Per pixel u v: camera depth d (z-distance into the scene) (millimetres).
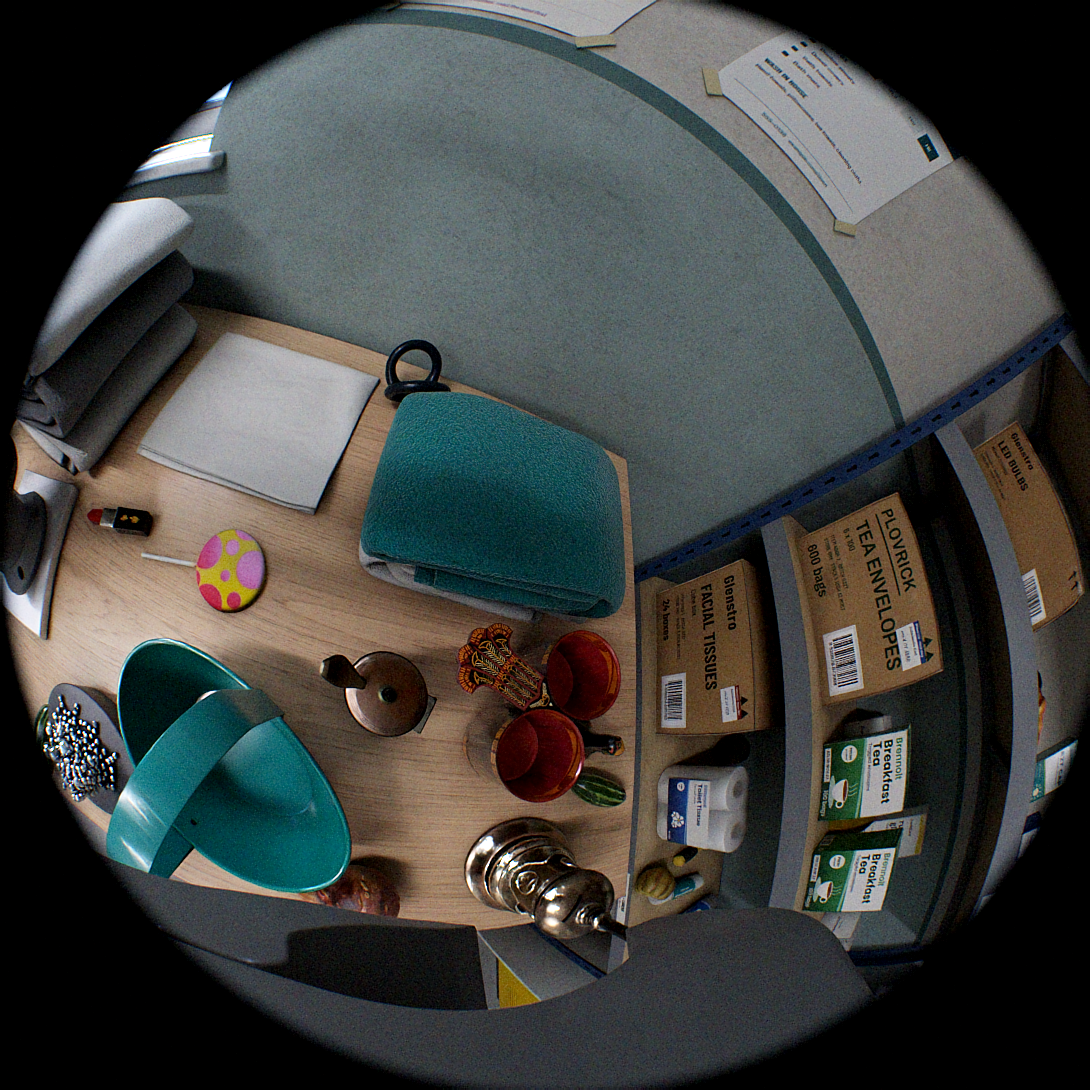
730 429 481
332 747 203
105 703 70
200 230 130
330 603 248
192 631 164
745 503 649
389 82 76
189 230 90
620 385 433
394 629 271
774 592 555
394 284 296
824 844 323
